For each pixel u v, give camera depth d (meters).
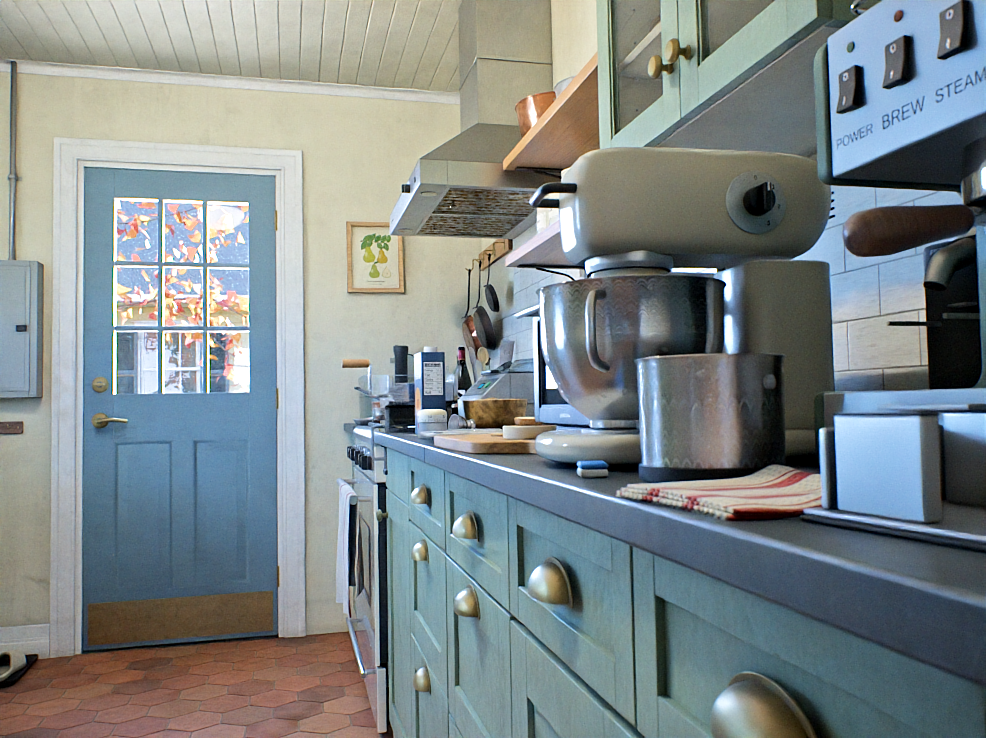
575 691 0.794
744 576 0.430
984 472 0.457
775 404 0.673
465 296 3.853
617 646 0.690
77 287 3.452
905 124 0.585
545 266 2.427
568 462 0.853
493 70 2.761
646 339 0.828
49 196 3.445
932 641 0.304
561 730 0.836
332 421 3.676
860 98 0.631
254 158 3.640
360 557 2.503
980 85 0.522
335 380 3.689
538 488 0.787
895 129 0.595
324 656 3.286
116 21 3.089
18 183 3.419
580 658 0.779
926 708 0.354
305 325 3.669
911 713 0.363
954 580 0.308
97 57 3.400
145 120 3.552
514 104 2.773
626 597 0.671
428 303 3.809
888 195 1.230
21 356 3.298
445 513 1.467
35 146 3.442
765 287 0.902
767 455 0.665
